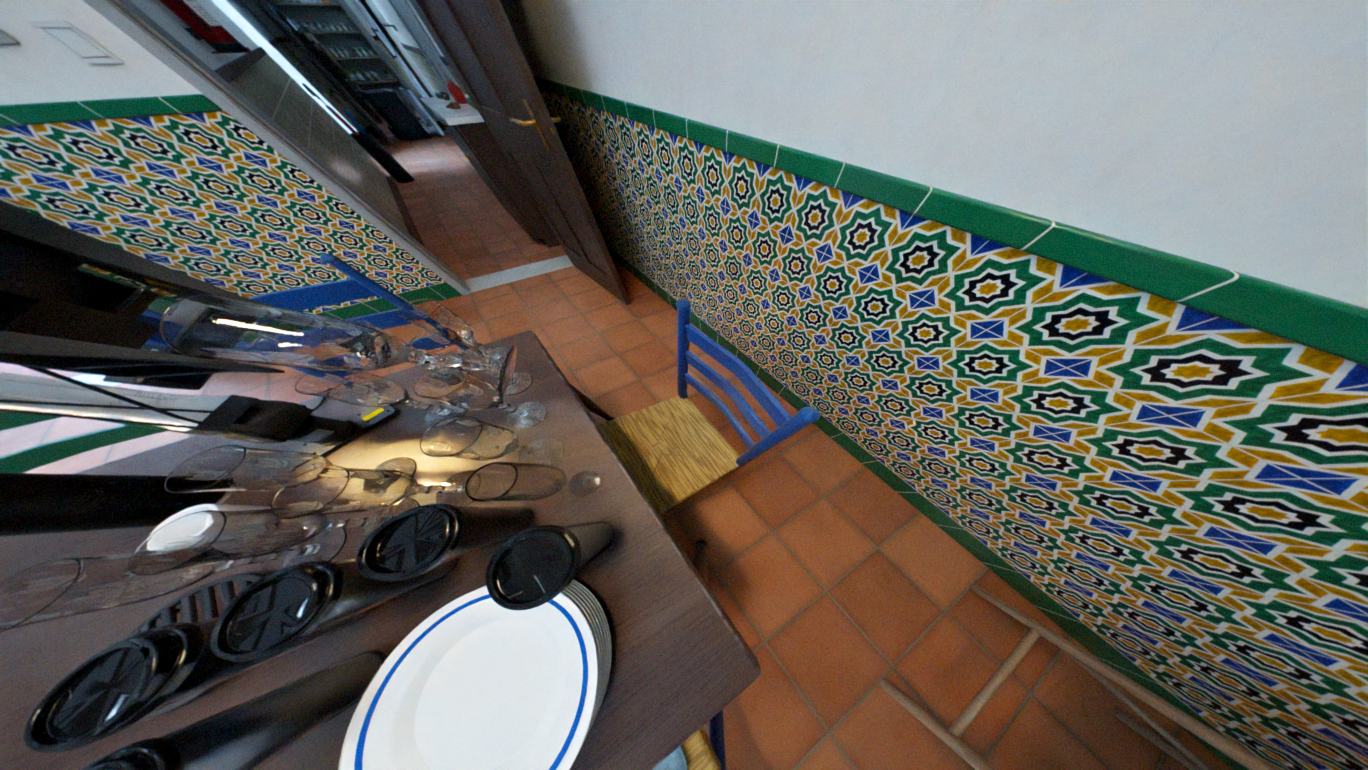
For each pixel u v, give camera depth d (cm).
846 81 43.5
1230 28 22.8
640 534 41.1
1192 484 41.9
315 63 359.8
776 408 41.6
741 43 51.5
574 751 25.4
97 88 84.6
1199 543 45.9
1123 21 25.7
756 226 77.3
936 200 43.2
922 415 74.8
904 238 50.6
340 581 25.9
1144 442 43.1
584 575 38.1
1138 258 32.4
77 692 21.3
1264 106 23.6
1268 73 22.8
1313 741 51.9
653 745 29.2
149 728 29.8
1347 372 27.7
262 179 112.0
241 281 133.1
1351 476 31.2
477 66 95.1
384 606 36.0
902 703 72.2
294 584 25.3
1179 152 27.5
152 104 89.7
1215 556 45.4
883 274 58.0
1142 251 32.0
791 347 103.1
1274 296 27.7
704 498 110.0
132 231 107.6
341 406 54.5
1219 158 26.3
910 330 61.5
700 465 75.7
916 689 78.9
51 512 32.3
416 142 417.7
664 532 41.3
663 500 70.2
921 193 44.0
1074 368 43.9
